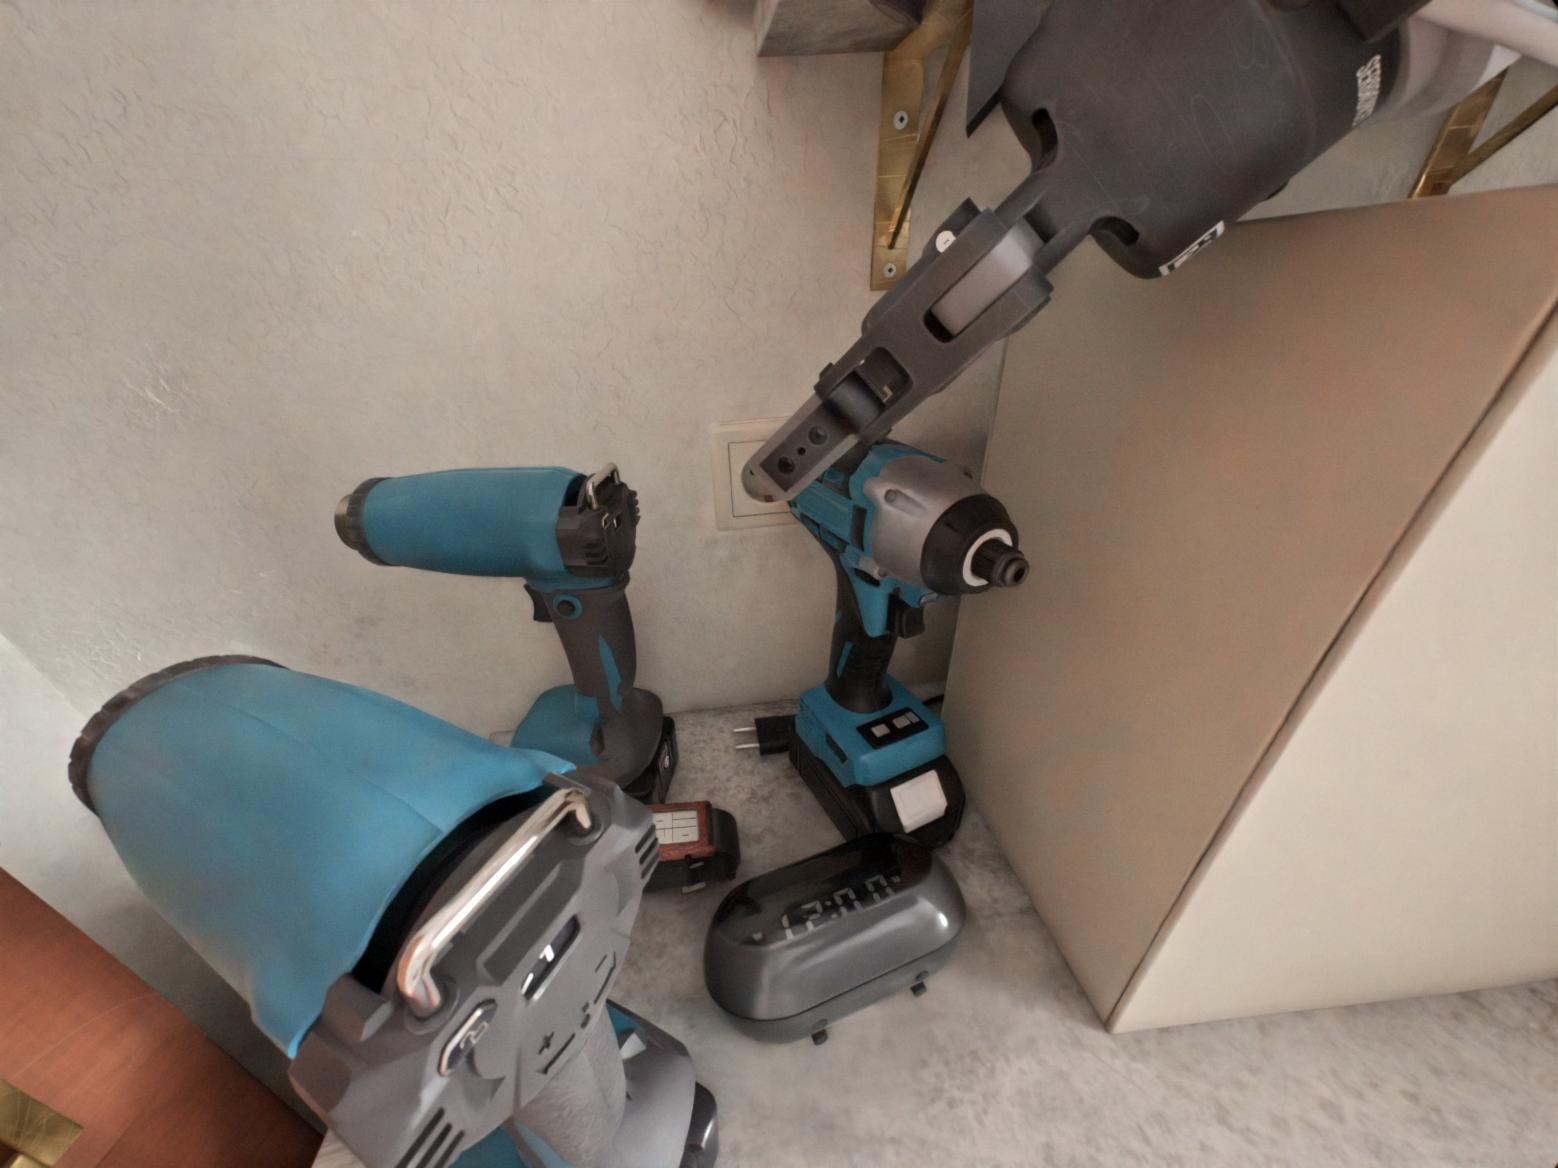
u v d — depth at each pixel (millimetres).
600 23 280
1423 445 136
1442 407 132
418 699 473
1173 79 123
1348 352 148
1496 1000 284
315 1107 86
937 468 257
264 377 341
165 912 116
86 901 440
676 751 431
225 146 289
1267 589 173
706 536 427
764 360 367
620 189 313
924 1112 252
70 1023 214
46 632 408
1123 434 222
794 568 449
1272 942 241
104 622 409
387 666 453
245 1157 279
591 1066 141
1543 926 257
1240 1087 258
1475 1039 271
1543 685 171
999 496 316
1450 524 136
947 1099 256
